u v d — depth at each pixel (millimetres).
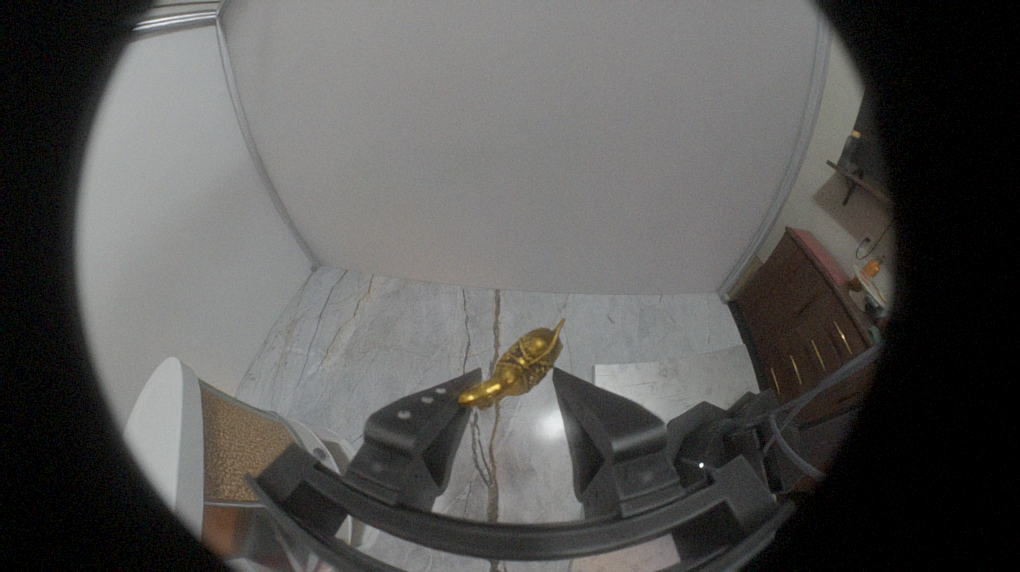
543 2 134
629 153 234
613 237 328
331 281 563
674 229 283
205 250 229
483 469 207
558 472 187
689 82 139
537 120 240
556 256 383
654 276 361
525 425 258
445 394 77
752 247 229
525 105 230
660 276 357
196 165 175
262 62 179
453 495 172
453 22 167
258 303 388
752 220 205
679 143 197
